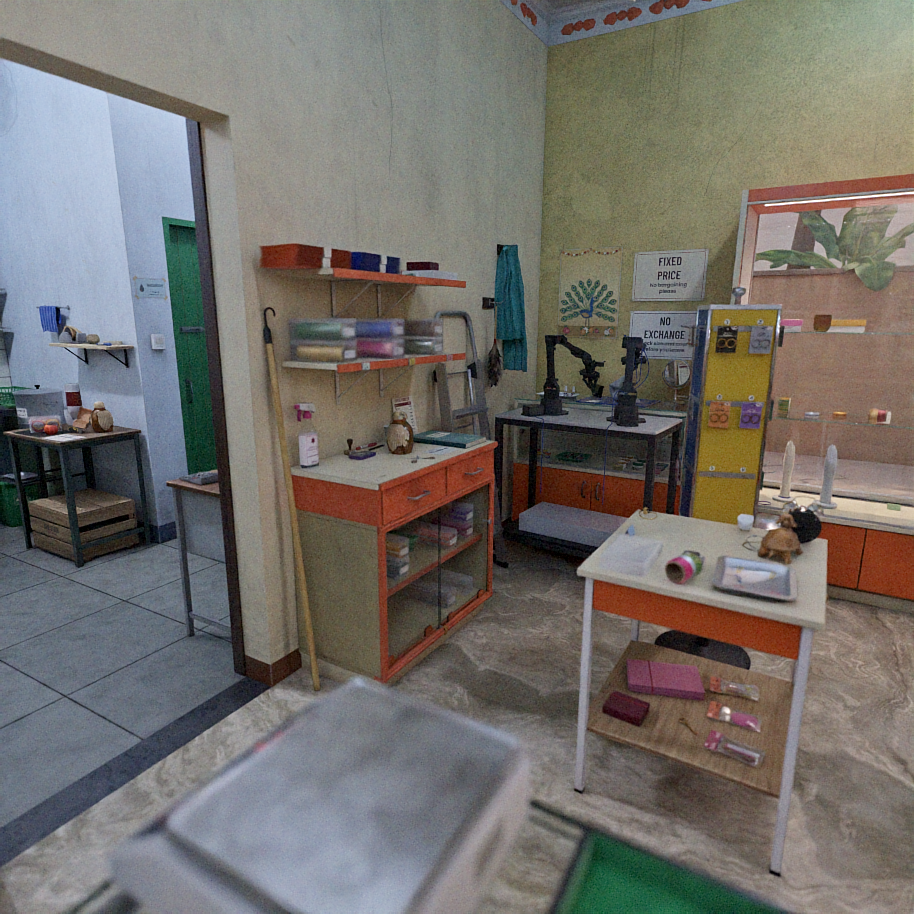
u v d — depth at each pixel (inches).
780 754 70.33
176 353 155.99
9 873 65.89
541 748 84.43
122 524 152.98
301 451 93.60
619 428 122.97
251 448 89.55
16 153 156.87
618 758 82.70
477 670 102.72
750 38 132.95
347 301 102.21
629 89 146.76
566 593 131.43
